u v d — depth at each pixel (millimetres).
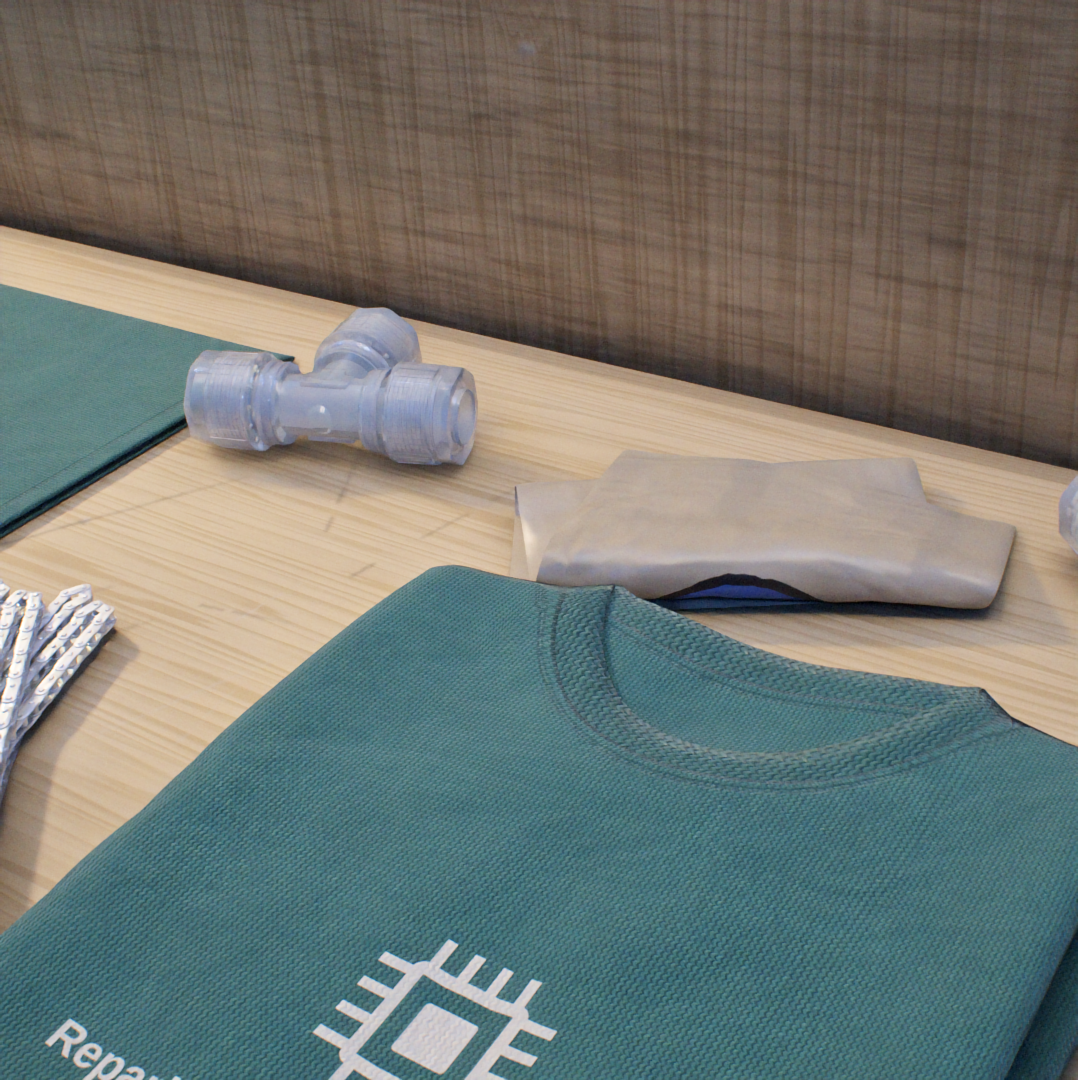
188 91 998
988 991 451
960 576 664
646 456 767
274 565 742
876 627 671
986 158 735
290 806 543
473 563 732
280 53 943
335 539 758
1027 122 718
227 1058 455
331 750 567
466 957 484
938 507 731
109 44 1018
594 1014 461
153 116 1025
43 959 486
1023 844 503
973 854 505
